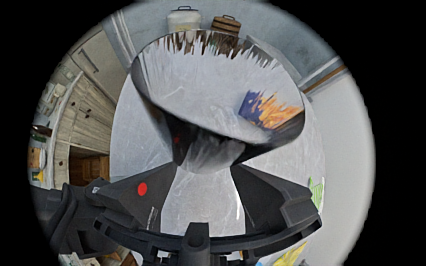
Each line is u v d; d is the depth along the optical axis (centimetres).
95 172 81.6
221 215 19.7
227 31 34.0
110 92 62.9
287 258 21.4
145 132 18.9
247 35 41.8
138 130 18.7
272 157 22.3
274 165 22.3
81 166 68.6
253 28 30.2
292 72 39.4
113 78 58.6
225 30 33.3
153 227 6.4
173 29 30.7
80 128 37.7
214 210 19.6
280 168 22.5
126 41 7.9
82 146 42.5
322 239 18.1
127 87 18.8
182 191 19.1
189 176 19.5
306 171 24.6
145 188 5.8
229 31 33.7
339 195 16.3
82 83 23.3
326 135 25.7
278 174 22.3
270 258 20.7
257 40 40.2
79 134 37.7
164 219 18.2
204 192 19.6
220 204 19.8
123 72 71.3
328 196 24.4
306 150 25.4
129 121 18.5
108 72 46.5
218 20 23.8
